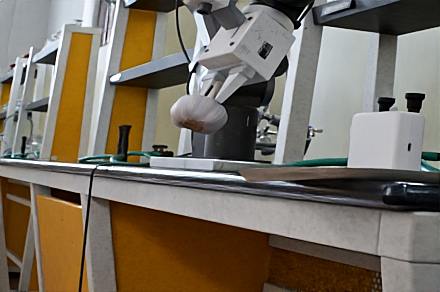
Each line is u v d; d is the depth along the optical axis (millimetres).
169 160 1147
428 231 563
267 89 1155
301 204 710
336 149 2456
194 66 1203
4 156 4632
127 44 3087
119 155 2456
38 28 7557
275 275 1548
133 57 3093
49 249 1886
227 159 1121
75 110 4091
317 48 1613
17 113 5241
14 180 4678
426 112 2062
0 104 6434
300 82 1601
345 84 2451
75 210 1579
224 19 1004
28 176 2050
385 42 1660
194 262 1538
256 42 982
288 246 1495
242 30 984
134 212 1504
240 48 967
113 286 1482
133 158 3088
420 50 2114
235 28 1002
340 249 1328
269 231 762
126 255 1498
